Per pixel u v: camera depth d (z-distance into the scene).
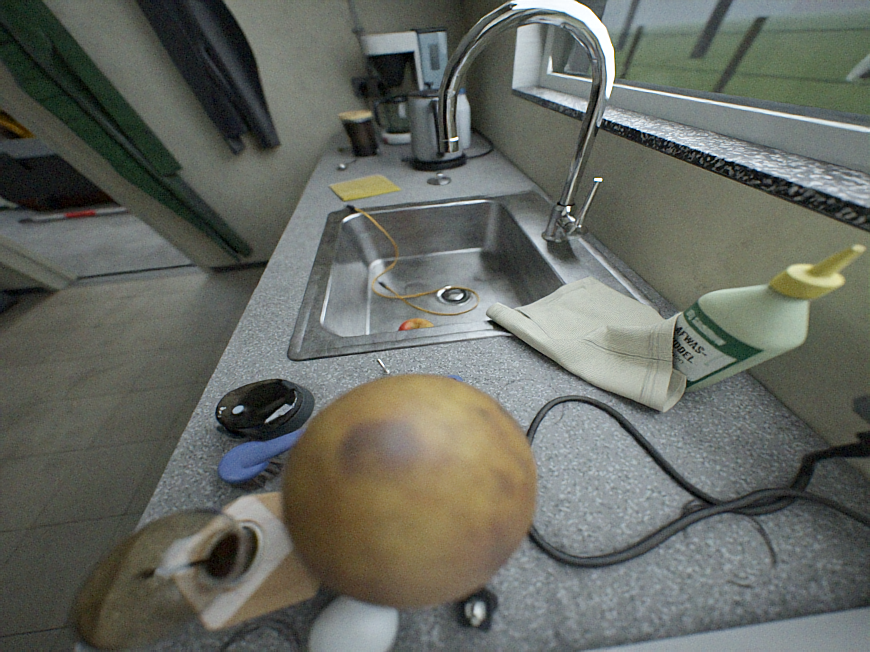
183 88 1.168
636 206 0.440
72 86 1.037
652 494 0.248
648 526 0.233
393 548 0.100
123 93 1.160
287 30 1.064
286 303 0.469
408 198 0.748
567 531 0.234
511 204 0.677
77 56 0.976
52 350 1.584
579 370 0.328
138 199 1.531
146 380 1.391
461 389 0.160
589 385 0.327
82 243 2.536
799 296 0.195
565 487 0.256
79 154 1.322
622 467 0.265
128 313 1.777
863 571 0.207
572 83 0.643
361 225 0.719
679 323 0.281
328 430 0.124
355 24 1.059
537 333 0.361
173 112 1.231
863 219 0.219
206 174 1.464
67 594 0.841
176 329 1.642
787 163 0.284
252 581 0.171
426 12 1.067
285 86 1.202
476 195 0.725
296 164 1.474
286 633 0.203
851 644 0.153
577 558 0.216
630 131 0.421
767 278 0.290
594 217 0.550
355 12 1.035
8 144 2.753
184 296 1.866
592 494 0.251
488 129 1.075
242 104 1.127
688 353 0.275
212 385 0.361
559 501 0.249
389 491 0.102
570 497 0.251
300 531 0.112
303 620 0.207
